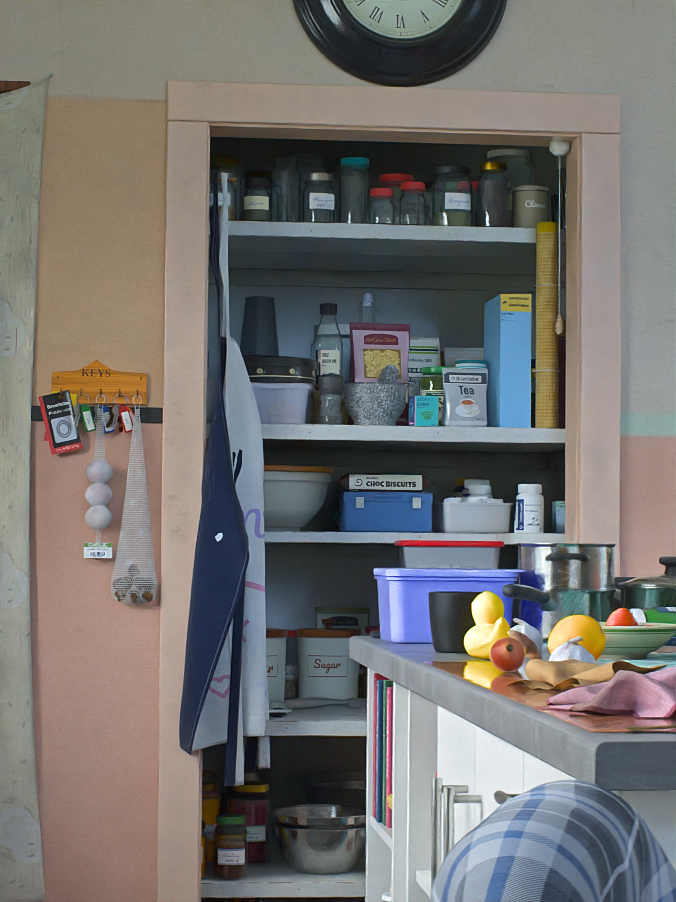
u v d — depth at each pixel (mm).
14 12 4114
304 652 4685
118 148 4122
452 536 4479
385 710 3243
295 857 4307
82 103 4119
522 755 2026
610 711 1809
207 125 4123
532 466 4964
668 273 4220
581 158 4197
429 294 4980
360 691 4842
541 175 5021
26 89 4105
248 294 4938
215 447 4073
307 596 4918
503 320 4345
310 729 4235
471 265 4839
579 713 1829
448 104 4171
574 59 4222
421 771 3025
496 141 4272
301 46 4167
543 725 1786
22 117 4103
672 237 4224
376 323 4494
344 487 4518
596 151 4198
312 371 4338
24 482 4055
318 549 4905
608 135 4202
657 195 4225
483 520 4500
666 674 1922
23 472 4057
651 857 1192
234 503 4040
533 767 1969
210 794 4549
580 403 4175
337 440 4281
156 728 4076
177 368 4094
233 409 4150
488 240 4380
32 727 4030
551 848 994
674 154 4233
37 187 4096
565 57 4220
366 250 4611
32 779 4027
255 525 4131
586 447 4167
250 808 4437
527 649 2514
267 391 4500
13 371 4081
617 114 4205
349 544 4912
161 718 4059
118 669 4074
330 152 4973
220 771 4878
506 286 4978
